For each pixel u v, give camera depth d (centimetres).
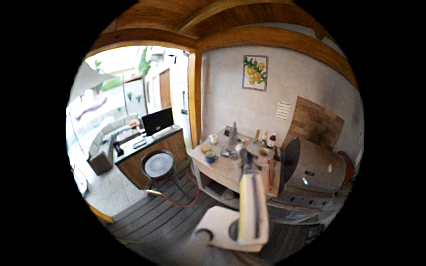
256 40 47.0
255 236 10.0
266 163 69.7
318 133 50.7
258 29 36.0
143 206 65.6
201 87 128.3
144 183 94.6
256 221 15.2
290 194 36.2
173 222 60.5
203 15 28.6
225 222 24.7
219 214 29.1
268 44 47.0
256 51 64.4
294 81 55.8
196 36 76.7
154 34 33.0
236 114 112.8
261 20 32.2
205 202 100.7
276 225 46.5
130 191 77.2
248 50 68.6
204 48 79.6
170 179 130.7
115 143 58.2
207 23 49.7
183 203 94.1
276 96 75.2
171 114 135.1
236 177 58.7
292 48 33.9
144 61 218.3
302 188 33.1
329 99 31.2
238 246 10.6
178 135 143.5
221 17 38.9
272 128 90.6
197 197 107.5
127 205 49.3
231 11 27.3
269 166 65.9
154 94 278.4
